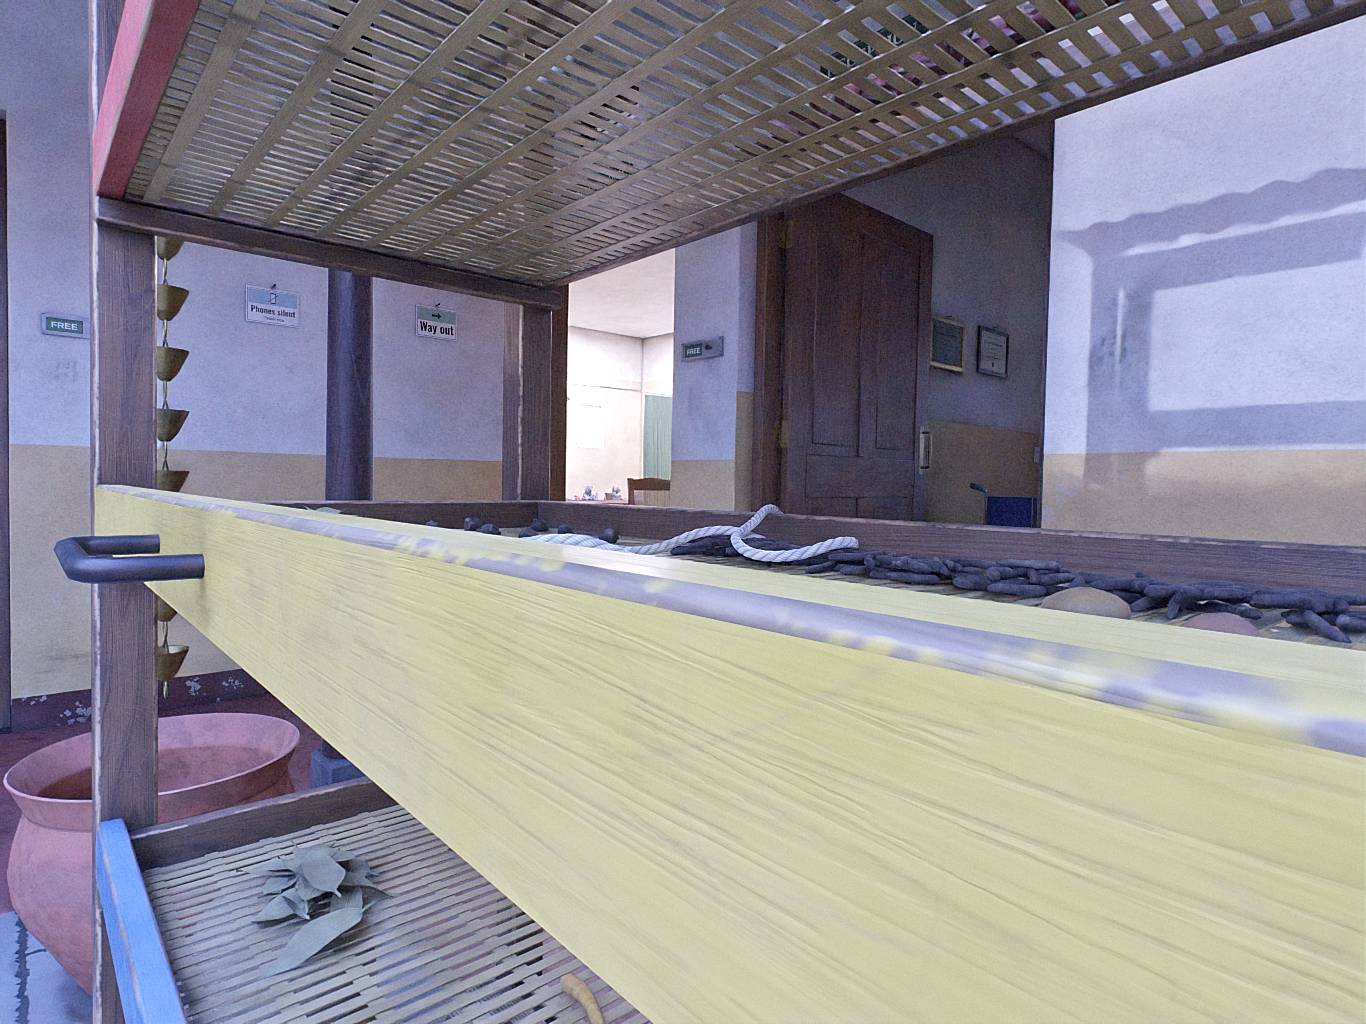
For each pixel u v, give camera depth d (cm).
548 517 98.5
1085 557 49.1
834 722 6.9
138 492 47.4
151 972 50.3
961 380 398.6
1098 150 184.4
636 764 9.1
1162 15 45.6
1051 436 193.1
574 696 10.1
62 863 117.7
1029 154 440.1
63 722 270.7
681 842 8.5
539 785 10.8
